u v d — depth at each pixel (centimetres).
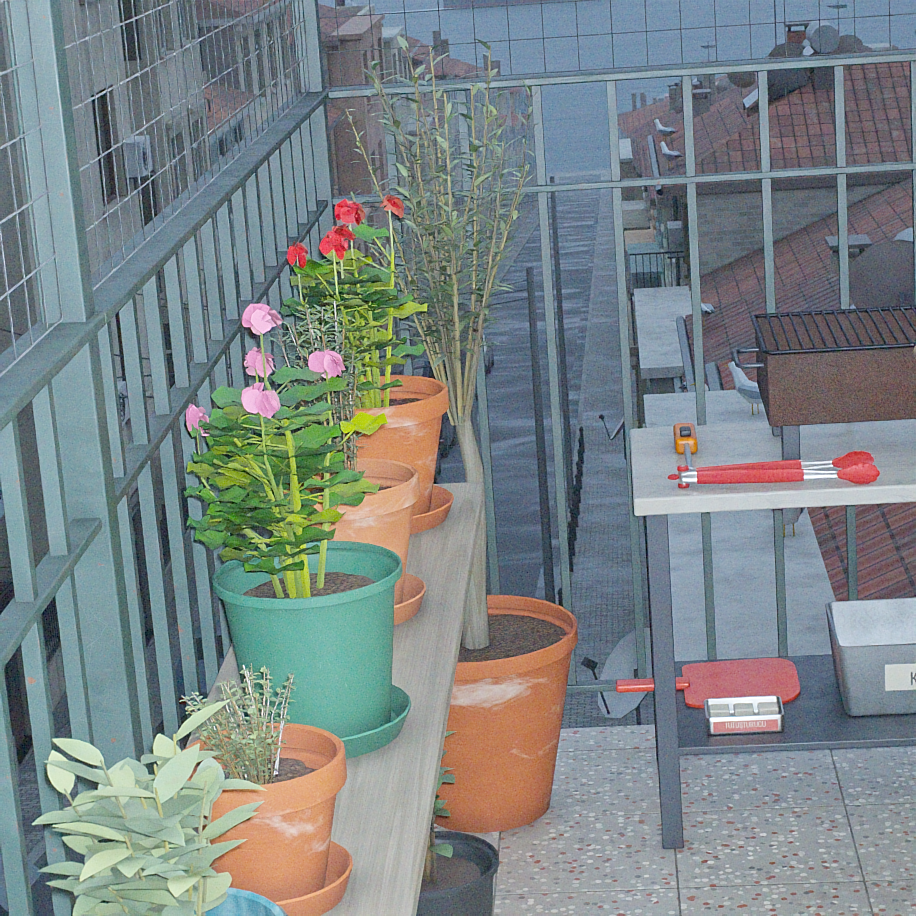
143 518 210.4
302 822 172.6
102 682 189.9
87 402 183.8
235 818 146.3
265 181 290.8
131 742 191.1
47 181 179.3
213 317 250.4
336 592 207.8
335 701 203.6
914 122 338.9
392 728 206.3
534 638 340.0
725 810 339.3
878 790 342.2
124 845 138.3
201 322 239.3
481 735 330.1
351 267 272.8
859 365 314.2
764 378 322.3
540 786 338.4
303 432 208.1
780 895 311.2
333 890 174.9
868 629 345.5
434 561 258.7
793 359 314.5
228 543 201.3
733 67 336.5
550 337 350.1
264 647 202.5
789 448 319.0
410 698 217.9
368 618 203.0
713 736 326.6
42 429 174.3
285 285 305.3
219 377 252.1
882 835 327.1
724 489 314.3
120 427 197.5
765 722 325.7
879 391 315.0
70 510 186.2
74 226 180.3
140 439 208.5
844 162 340.9
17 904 160.2
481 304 332.7
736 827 333.0
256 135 293.6
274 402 196.7
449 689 220.4
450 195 313.6
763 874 317.7
